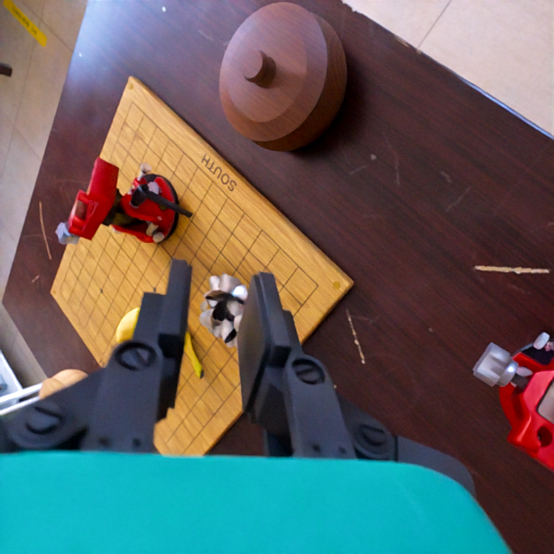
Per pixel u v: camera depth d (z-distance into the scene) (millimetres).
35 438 70
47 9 1842
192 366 536
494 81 924
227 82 382
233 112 385
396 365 398
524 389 251
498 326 343
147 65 531
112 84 575
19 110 2097
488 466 362
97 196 418
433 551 57
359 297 410
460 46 952
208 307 505
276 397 99
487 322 347
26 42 1976
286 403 92
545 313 322
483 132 329
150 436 71
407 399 397
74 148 647
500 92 921
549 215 312
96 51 585
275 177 446
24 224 772
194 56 485
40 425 70
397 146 369
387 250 388
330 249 421
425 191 361
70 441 73
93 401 80
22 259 795
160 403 94
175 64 504
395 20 1024
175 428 574
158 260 544
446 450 382
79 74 614
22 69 2029
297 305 432
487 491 366
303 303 427
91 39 587
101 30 573
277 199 448
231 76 378
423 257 370
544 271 319
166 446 591
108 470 57
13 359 2549
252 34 359
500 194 329
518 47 890
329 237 420
